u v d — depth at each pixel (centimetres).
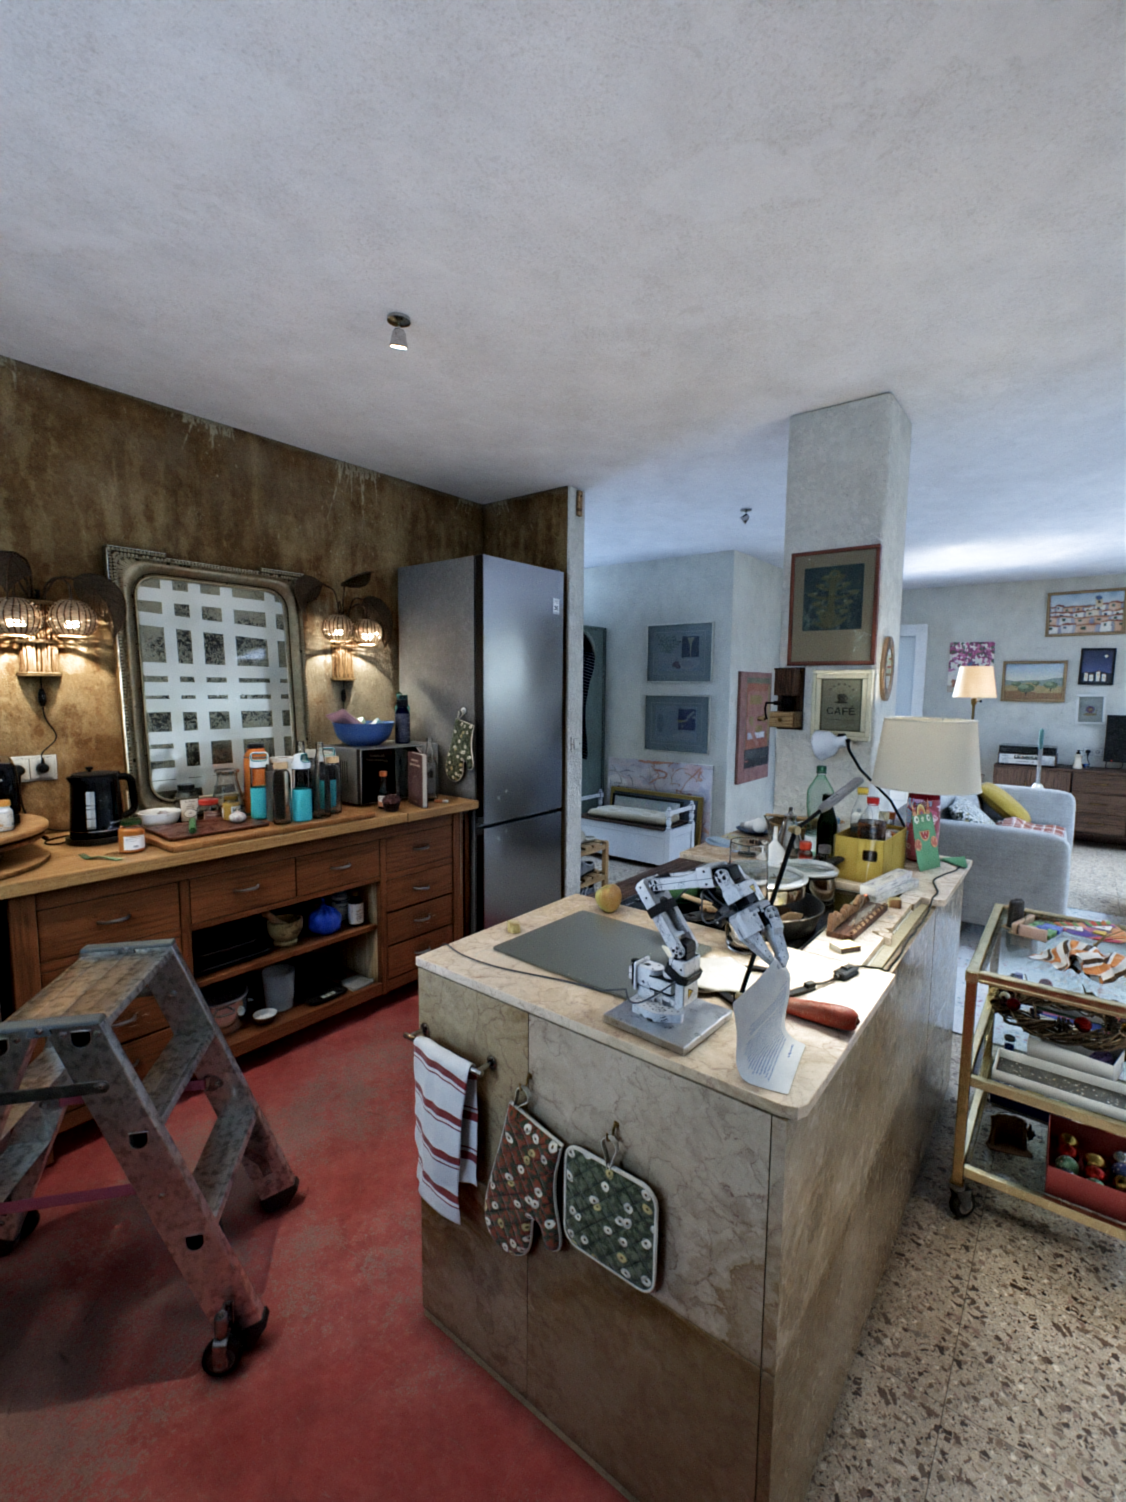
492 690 314.7
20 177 141.1
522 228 155.1
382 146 131.9
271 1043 261.0
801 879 164.7
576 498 357.6
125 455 248.1
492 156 134.1
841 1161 118.7
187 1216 134.9
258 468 287.4
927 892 191.1
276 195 145.5
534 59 113.2
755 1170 95.9
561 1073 118.0
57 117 125.9
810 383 232.4
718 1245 100.6
